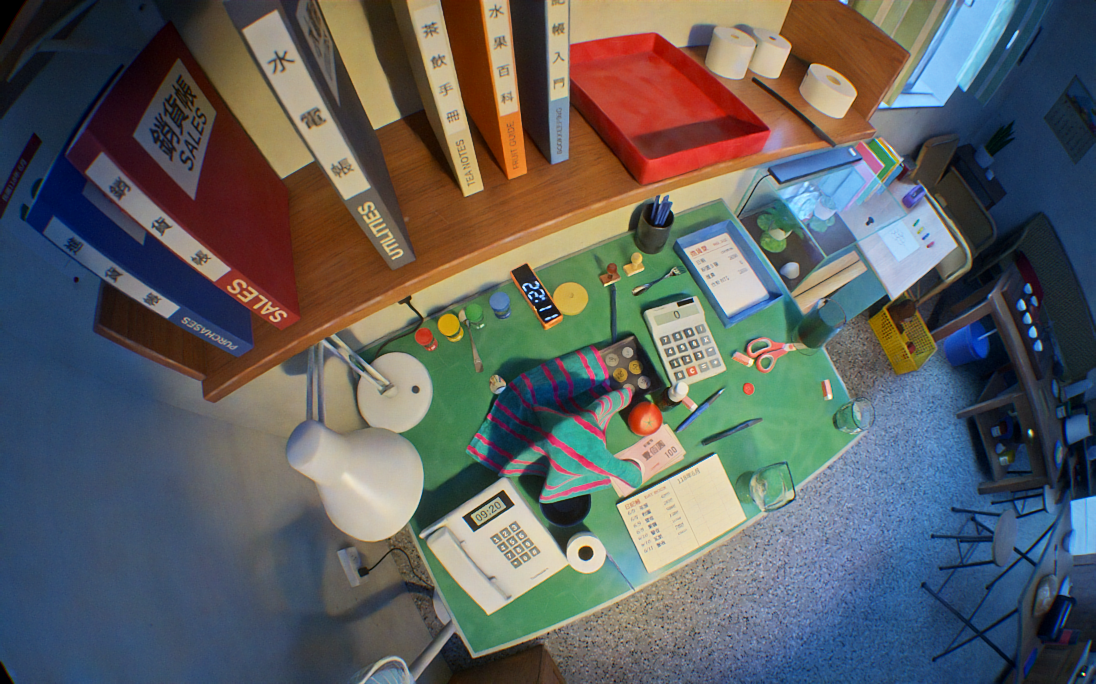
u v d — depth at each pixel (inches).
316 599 30.51
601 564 24.30
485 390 30.92
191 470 22.57
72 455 10.19
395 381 30.28
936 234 42.90
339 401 39.60
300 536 34.05
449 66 8.71
